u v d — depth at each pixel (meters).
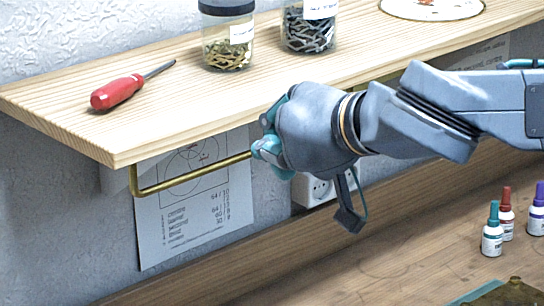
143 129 1.370
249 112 1.431
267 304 1.854
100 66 1.555
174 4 1.644
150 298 1.747
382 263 1.965
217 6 1.484
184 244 1.790
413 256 1.985
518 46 2.205
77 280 1.680
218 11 1.486
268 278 1.905
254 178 1.852
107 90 1.404
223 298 1.850
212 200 1.803
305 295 1.877
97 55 1.585
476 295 1.870
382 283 1.908
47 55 1.534
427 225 2.081
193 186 1.769
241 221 1.854
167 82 1.502
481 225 2.080
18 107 1.442
